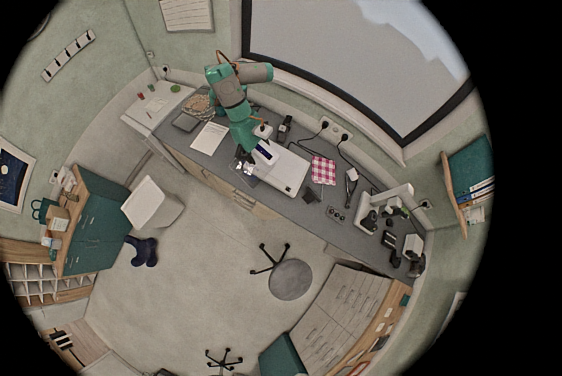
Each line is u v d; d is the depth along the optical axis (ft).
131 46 2.256
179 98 3.275
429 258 1.239
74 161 2.535
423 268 1.172
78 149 2.544
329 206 2.153
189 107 2.904
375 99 1.538
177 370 2.301
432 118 0.772
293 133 2.665
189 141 2.610
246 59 2.324
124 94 3.174
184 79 3.356
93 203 2.550
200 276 4.295
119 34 1.659
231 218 4.997
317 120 2.396
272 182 2.218
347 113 1.856
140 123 3.094
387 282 1.669
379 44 0.775
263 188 2.306
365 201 2.087
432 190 1.225
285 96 2.369
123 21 1.423
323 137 2.648
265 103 2.812
